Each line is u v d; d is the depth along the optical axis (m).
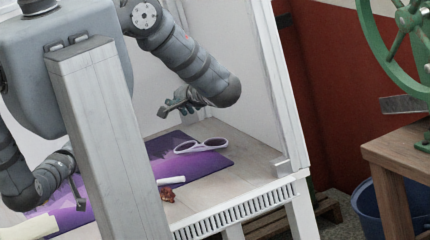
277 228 3.930
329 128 4.183
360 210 3.400
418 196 3.519
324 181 4.325
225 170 2.735
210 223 2.528
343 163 4.188
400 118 3.679
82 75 1.947
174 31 2.198
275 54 2.527
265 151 2.787
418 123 2.945
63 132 2.053
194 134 3.027
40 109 2.021
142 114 3.085
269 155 2.755
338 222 4.035
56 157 2.404
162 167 2.849
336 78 3.981
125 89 1.993
